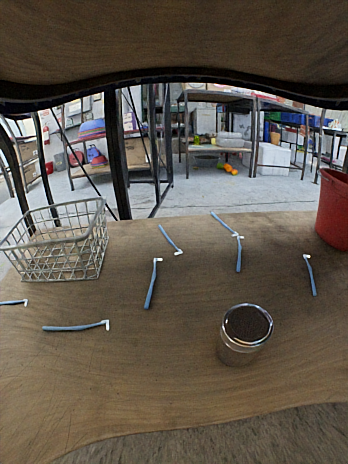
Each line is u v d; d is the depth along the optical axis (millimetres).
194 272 434
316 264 429
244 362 230
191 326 318
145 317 335
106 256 489
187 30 211
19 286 374
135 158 1778
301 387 191
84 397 190
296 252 477
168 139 1364
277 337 282
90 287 396
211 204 1318
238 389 211
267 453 266
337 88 405
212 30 213
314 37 246
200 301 365
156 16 192
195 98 1871
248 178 1863
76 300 362
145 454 265
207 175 1946
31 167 2075
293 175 2095
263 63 301
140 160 1796
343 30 250
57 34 221
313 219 636
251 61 297
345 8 224
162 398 205
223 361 245
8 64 291
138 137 1751
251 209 1245
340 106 469
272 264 443
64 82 343
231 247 508
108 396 198
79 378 215
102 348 276
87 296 374
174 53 274
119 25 202
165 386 224
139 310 349
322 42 258
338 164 1930
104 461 264
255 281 401
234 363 232
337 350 225
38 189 2062
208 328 313
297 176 2072
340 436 287
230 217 650
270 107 1884
